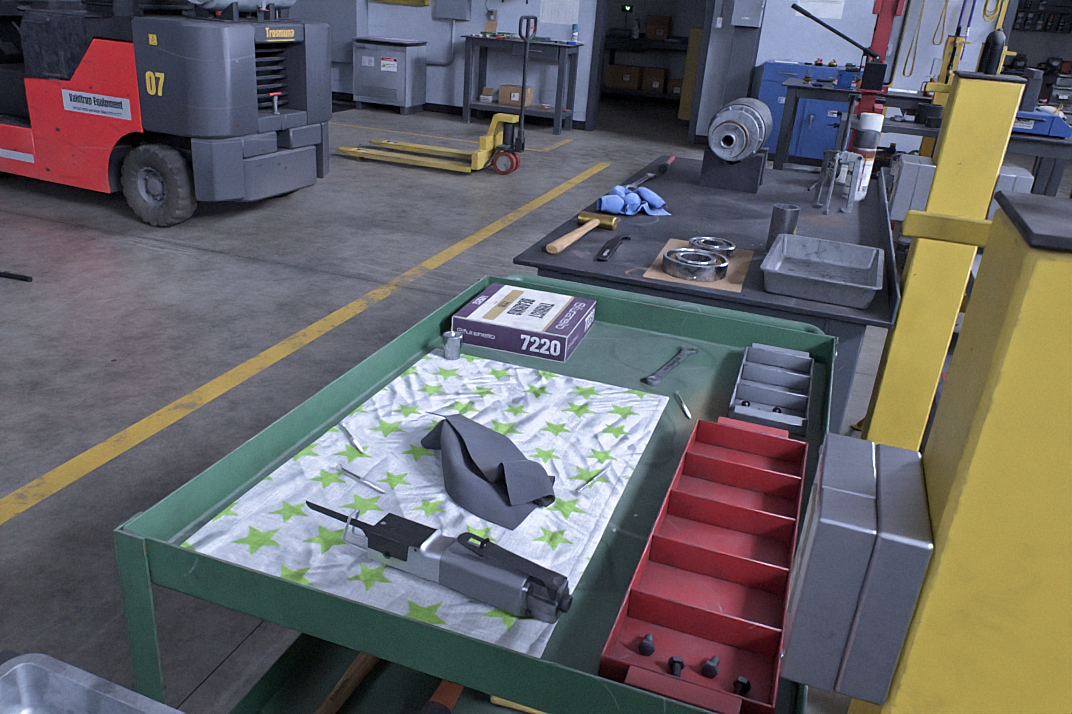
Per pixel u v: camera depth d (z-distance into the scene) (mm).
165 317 3660
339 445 1062
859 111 5129
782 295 1649
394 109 10078
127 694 609
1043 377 370
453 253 4830
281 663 1132
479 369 1302
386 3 9834
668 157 3019
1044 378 370
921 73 8265
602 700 669
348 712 1113
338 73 10348
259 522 902
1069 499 384
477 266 4636
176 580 793
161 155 4705
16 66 5446
